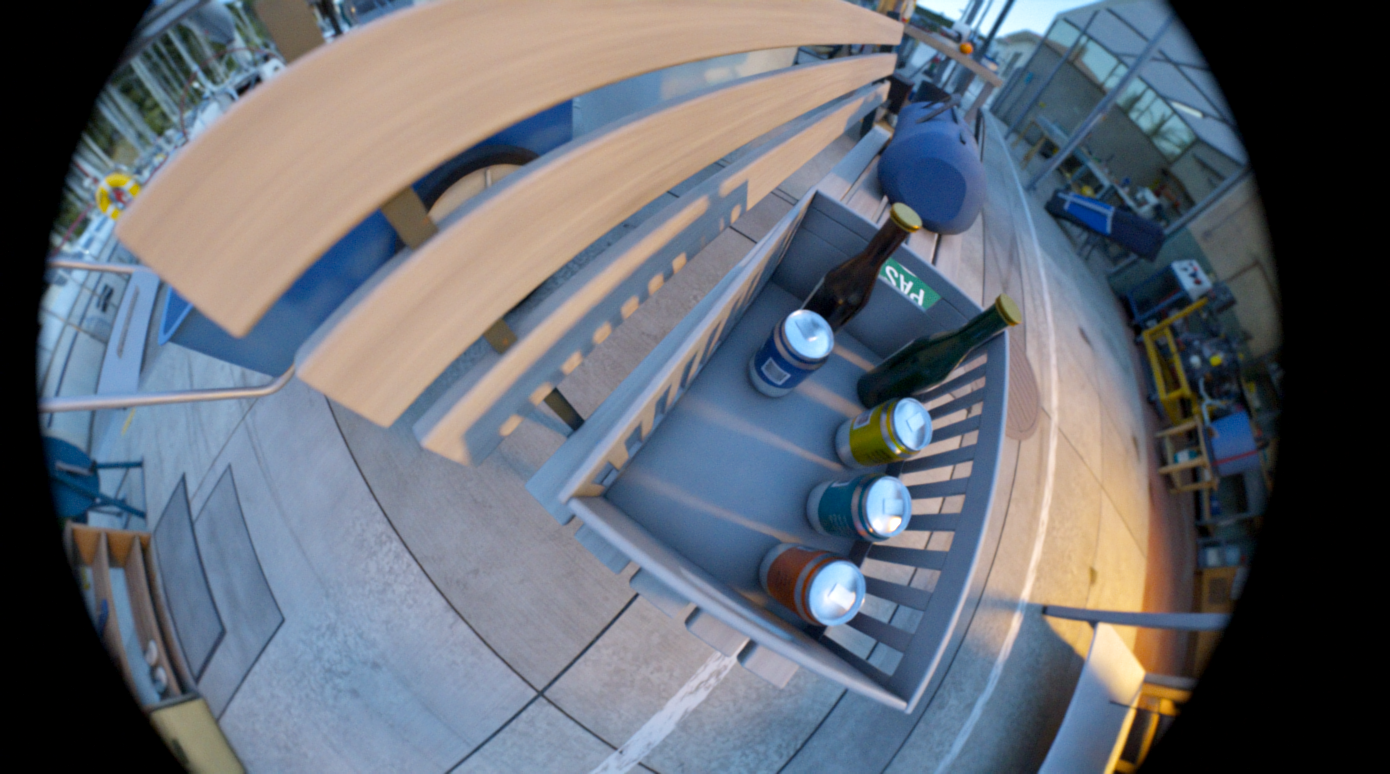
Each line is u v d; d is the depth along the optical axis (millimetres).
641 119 190
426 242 134
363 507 658
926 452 823
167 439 553
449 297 157
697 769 447
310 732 303
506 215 158
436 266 141
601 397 848
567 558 675
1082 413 921
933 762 379
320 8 1046
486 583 628
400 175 102
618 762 450
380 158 91
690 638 609
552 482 338
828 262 369
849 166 665
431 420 196
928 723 452
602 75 146
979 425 232
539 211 174
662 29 148
